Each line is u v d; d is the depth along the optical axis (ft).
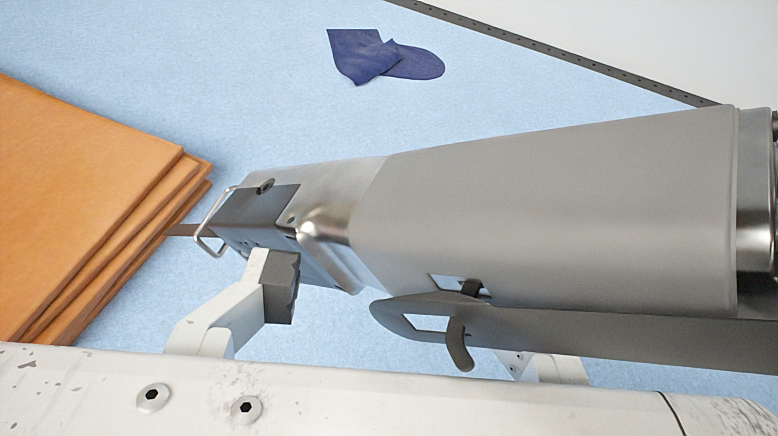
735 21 1.934
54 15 1.757
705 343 0.241
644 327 0.250
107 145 1.244
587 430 0.301
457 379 0.321
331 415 0.282
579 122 1.930
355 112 1.729
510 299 0.340
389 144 1.661
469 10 2.262
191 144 1.504
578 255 0.266
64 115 1.279
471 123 1.806
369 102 1.775
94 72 1.618
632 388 1.268
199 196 1.366
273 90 1.722
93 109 1.519
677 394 0.341
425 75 1.923
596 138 0.302
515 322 0.299
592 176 0.281
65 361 0.284
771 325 0.211
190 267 1.253
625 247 0.247
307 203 0.463
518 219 0.290
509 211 0.298
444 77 1.951
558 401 0.316
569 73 2.134
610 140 0.294
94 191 1.154
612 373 1.284
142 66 1.677
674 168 0.253
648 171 0.261
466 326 0.330
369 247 0.384
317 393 0.292
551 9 2.134
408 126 1.734
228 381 0.289
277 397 0.285
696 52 2.080
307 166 0.529
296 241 0.458
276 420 0.274
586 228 0.261
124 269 1.147
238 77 1.731
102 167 1.200
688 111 0.279
